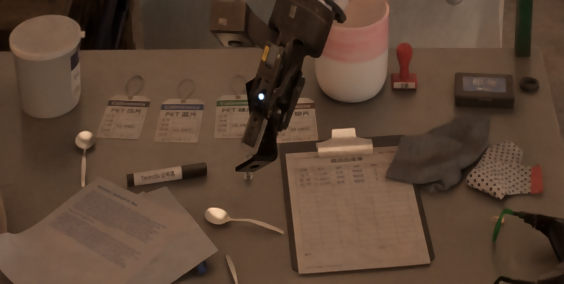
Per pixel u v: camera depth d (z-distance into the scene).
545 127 2.463
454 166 2.327
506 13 4.814
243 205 2.304
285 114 1.771
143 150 2.440
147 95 2.583
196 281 2.151
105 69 2.662
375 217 2.261
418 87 2.579
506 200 2.294
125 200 2.320
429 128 2.470
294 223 2.254
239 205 2.304
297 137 2.457
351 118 2.502
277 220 2.269
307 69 2.640
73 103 2.544
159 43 3.311
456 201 2.296
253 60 2.672
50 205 2.318
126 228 2.258
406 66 2.558
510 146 2.410
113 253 2.208
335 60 2.498
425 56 2.667
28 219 2.288
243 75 2.629
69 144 2.461
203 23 3.262
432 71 2.623
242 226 2.259
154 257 2.198
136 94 2.587
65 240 2.237
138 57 2.694
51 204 2.320
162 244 2.221
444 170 2.331
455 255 2.183
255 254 2.200
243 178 2.365
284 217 2.275
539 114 2.497
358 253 2.188
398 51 2.547
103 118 2.524
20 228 2.269
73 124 2.512
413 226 2.239
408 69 2.567
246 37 1.750
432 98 2.548
